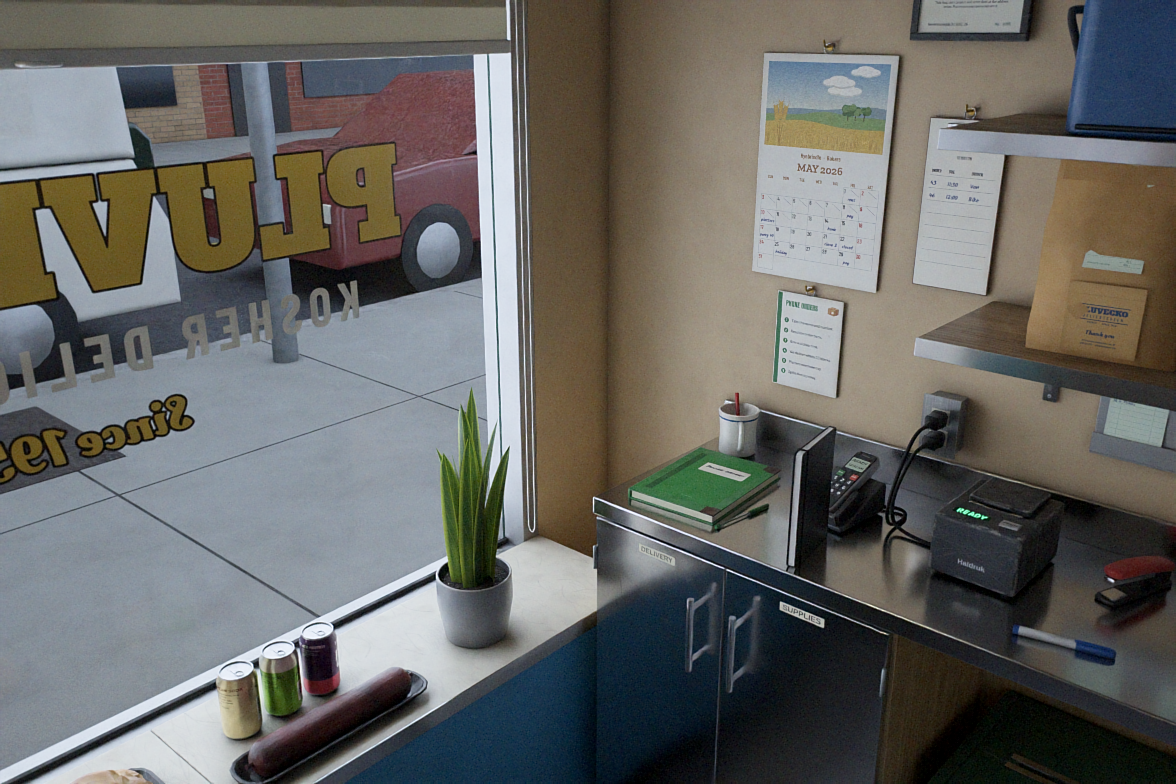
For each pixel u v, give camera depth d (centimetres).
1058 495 187.1
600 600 210.8
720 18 209.6
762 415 225.8
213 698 190.6
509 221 221.5
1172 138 138.2
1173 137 138.1
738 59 209.2
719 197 220.6
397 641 207.3
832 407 215.2
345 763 173.9
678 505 196.9
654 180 230.9
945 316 194.0
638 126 230.1
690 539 189.5
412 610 217.9
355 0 178.0
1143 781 179.3
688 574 192.6
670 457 248.7
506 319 230.0
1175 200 147.2
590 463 258.3
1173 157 136.2
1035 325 159.3
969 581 171.8
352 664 200.1
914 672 177.2
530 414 237.6
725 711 195.2
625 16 224.9
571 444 251.1
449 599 200.7
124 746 178.5
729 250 222.3
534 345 233.5
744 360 227.0
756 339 223.5
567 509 255.6
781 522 193.8
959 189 185.4
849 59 193.0
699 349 234.5
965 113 181.6
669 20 217.8
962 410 194.1
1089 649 154.3
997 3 173.1
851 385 210.9
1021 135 147.8
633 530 199.9
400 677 187.1
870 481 196.3
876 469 197.5
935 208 189.2
